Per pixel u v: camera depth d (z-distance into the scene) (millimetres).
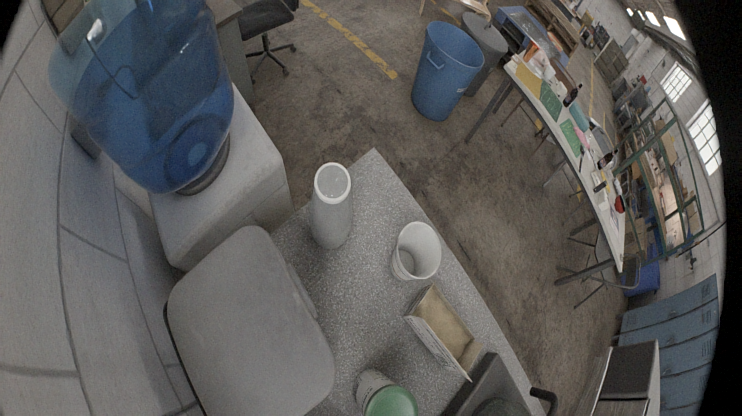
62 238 163
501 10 1799
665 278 950
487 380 410
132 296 319
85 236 227
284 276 291
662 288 972
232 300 276
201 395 238
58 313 119
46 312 97
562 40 2118
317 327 280
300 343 272
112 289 264
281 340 271
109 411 144
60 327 116
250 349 263
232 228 512
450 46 1555
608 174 1066
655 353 73
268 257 295
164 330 380
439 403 447
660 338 643
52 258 131
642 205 1942
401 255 521
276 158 485
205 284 276
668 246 954
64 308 134
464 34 1412
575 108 1072
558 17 1846
